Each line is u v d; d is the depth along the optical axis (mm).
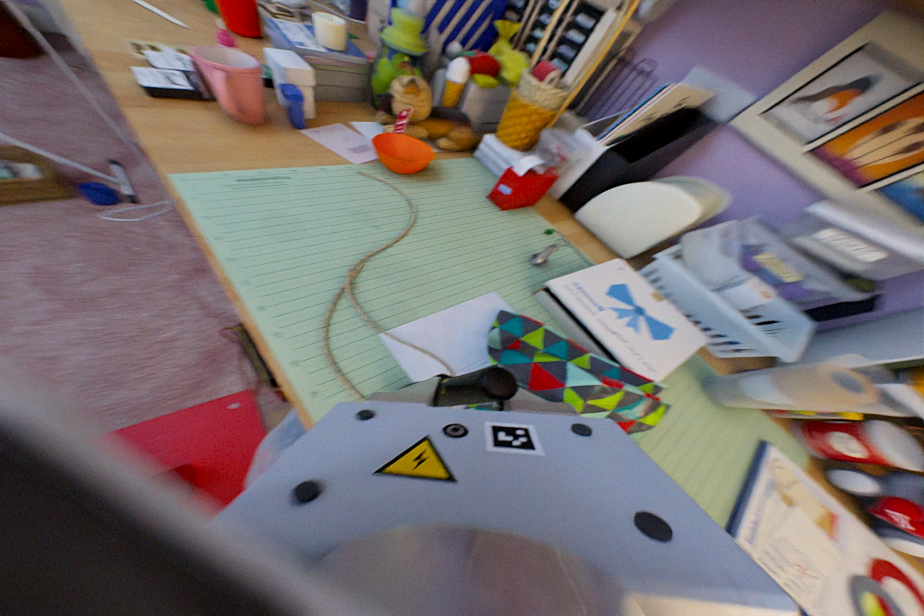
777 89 473
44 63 1427
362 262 406
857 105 431
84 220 1044
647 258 642
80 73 1459
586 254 582
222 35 463
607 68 606
